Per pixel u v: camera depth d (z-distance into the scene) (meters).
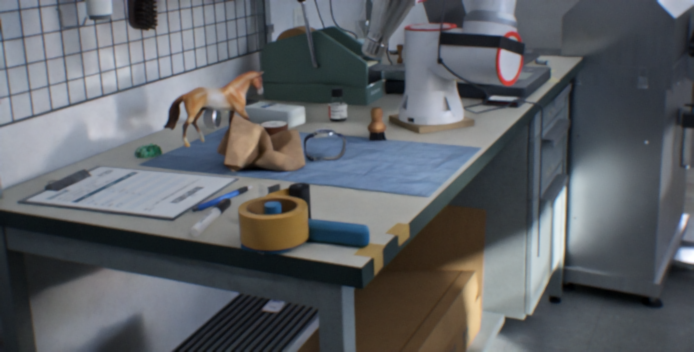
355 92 2.112
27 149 1.594
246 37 2.180
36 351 1.556
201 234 1.259
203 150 1.745
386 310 2.194
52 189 1.497
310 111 2.077
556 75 2.408
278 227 1.150
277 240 1.154
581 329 2.697
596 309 2.830
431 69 1.804
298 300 1.201
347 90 2.121
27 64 1.496
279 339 1.538
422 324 2.064
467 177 1.544
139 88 1.887
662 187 2.740
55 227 1.366
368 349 1.982
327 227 1.190
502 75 1.709
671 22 2.552
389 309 2.197
